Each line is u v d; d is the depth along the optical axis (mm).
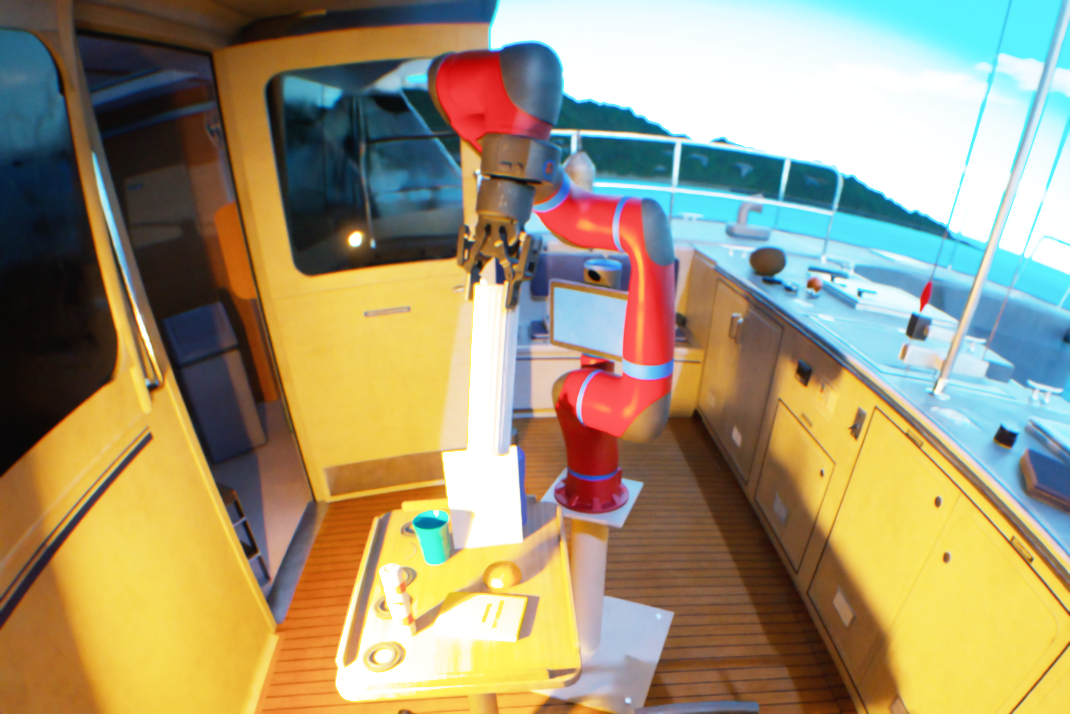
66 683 922
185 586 1386
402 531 1220
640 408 1116
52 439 811
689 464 2886
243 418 2739
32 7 369
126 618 1126
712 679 1938
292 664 1880
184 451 1338
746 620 2136
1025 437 1322
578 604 1797
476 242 636
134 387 1052
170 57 1221
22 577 794
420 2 1189
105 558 1041
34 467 776
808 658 2031
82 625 972
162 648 1278
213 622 1544
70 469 882
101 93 1471
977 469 1135
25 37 395
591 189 2504
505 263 635
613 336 1142
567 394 1187
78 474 910
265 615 1907
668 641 2039
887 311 2100
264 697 1788
